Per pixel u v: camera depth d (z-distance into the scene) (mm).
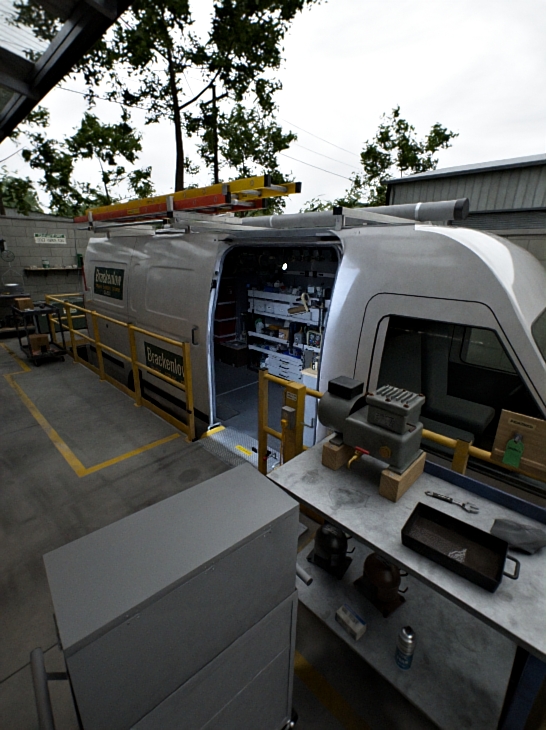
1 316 7112
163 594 732
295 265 4639
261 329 5028
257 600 964
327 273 4334
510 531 1203
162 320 3640
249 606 946
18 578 1909
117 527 883
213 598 840
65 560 788
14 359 5640
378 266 2072
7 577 1914
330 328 2288
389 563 1579
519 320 1583
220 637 897
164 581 742
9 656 1545
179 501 979
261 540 906
